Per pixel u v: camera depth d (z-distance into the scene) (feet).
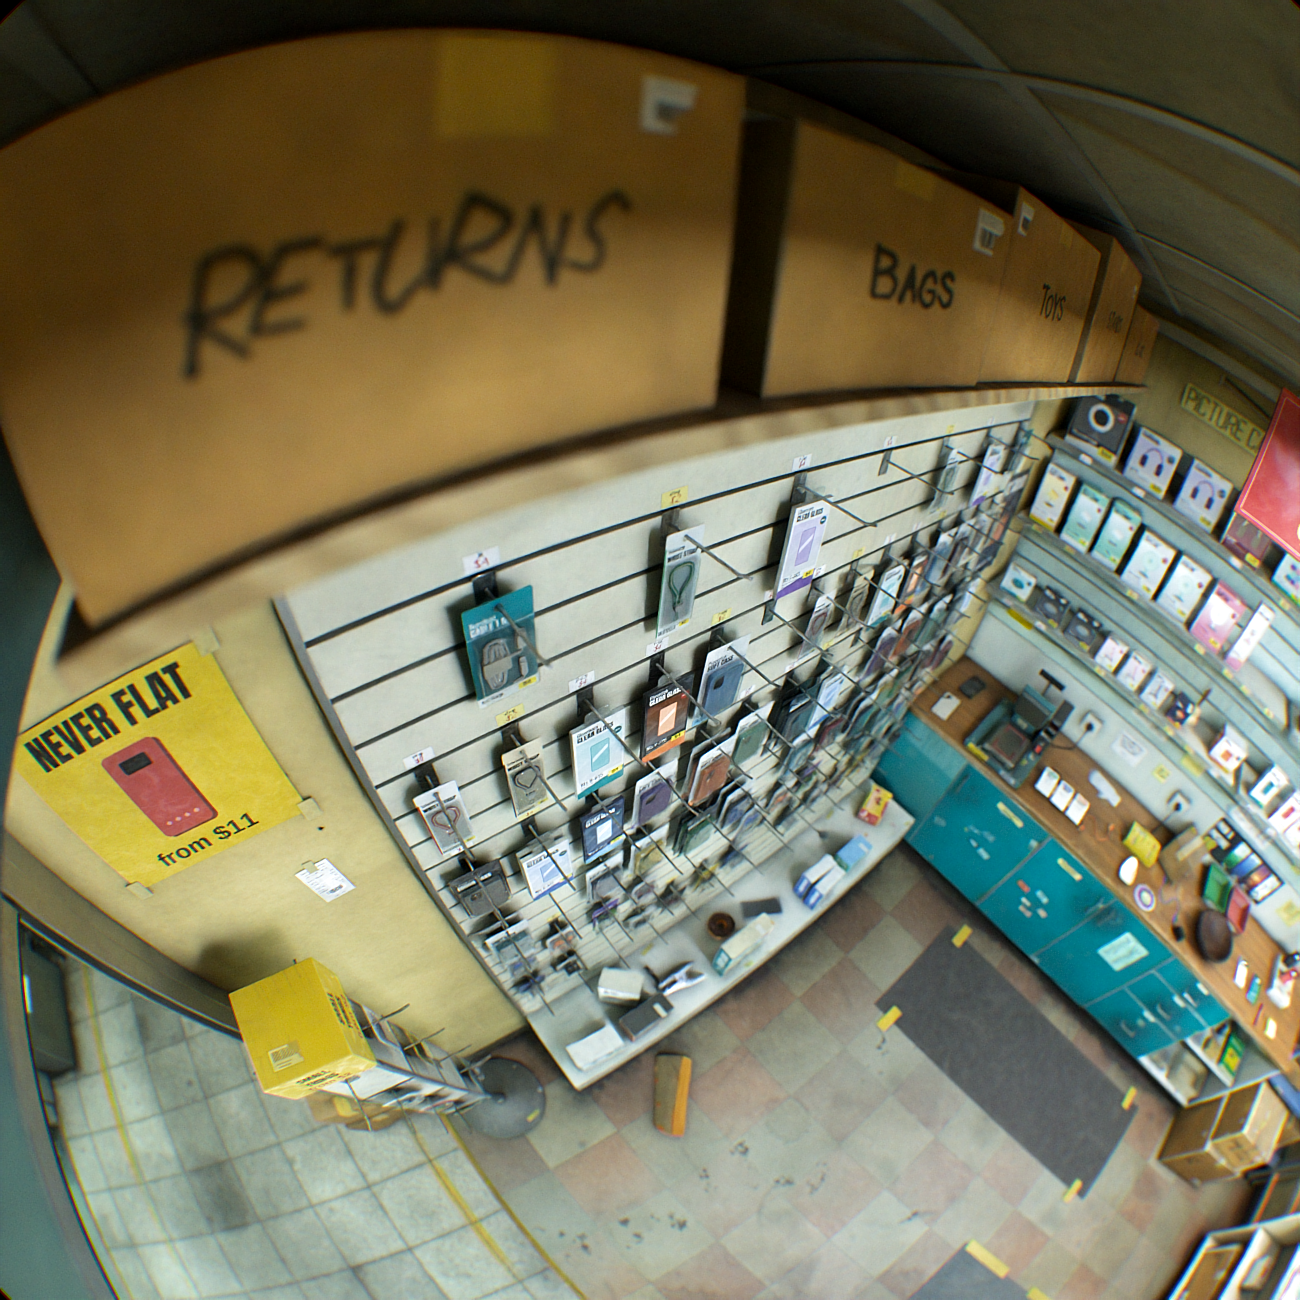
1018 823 6.361
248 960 2.325
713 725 3.789
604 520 2.151
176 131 0.234
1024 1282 2.967
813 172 0.753
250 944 2.274
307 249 0.434
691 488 2.333
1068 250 1.405
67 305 0.268
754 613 3.253
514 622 1.867
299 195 0.384
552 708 2.636
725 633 3.186
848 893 7.944
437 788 2.284
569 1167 4.920
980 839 7.007
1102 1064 5.367
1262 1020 3.276
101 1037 4.347
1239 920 4.475
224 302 0.407
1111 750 6.426
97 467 0.396
